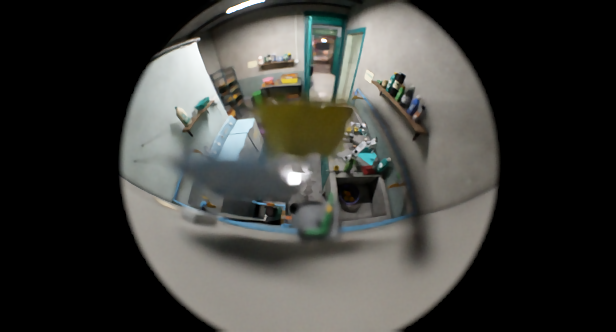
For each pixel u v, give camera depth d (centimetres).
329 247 27.5
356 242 29.7
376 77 92.6
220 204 69.0
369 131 130.0
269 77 233.3
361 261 14.0
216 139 109.7
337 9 75.5
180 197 59.3
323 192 160.8
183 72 38.3
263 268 11.7
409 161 13.2
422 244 7.0
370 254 16.4
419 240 7.6
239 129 132.9
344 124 24.3
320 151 37.3
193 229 18.3
